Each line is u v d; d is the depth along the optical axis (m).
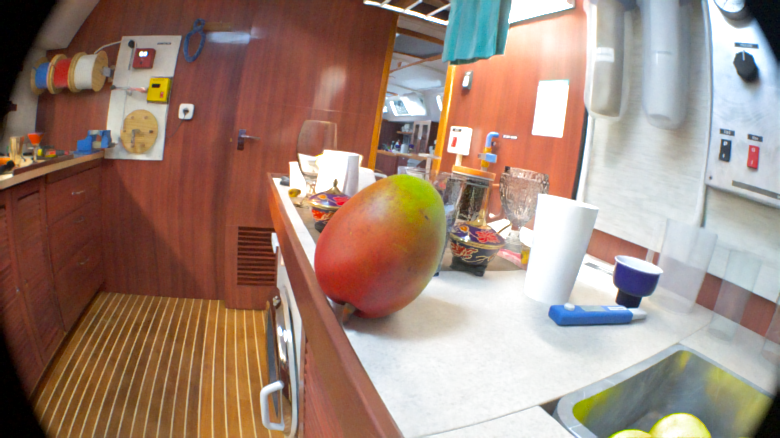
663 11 0.424
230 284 1.945
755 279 0.361
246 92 1.716
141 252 1.800
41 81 1.102
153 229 1.805
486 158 1.016
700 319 0.404
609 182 0.674
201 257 1.966
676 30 0.422
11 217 0.689
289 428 0.787
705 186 0.448
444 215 0.317
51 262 1.024
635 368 0.273
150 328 1.562
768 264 0.339
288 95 1.808
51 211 1.010
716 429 0.240
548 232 0.407
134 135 1.522
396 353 0.277
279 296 0.901
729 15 0.311
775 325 0.317
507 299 0.421
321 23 1.756
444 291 0.421
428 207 0.299
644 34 0.552
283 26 1.684
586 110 0.702
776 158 0.294
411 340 0.300
